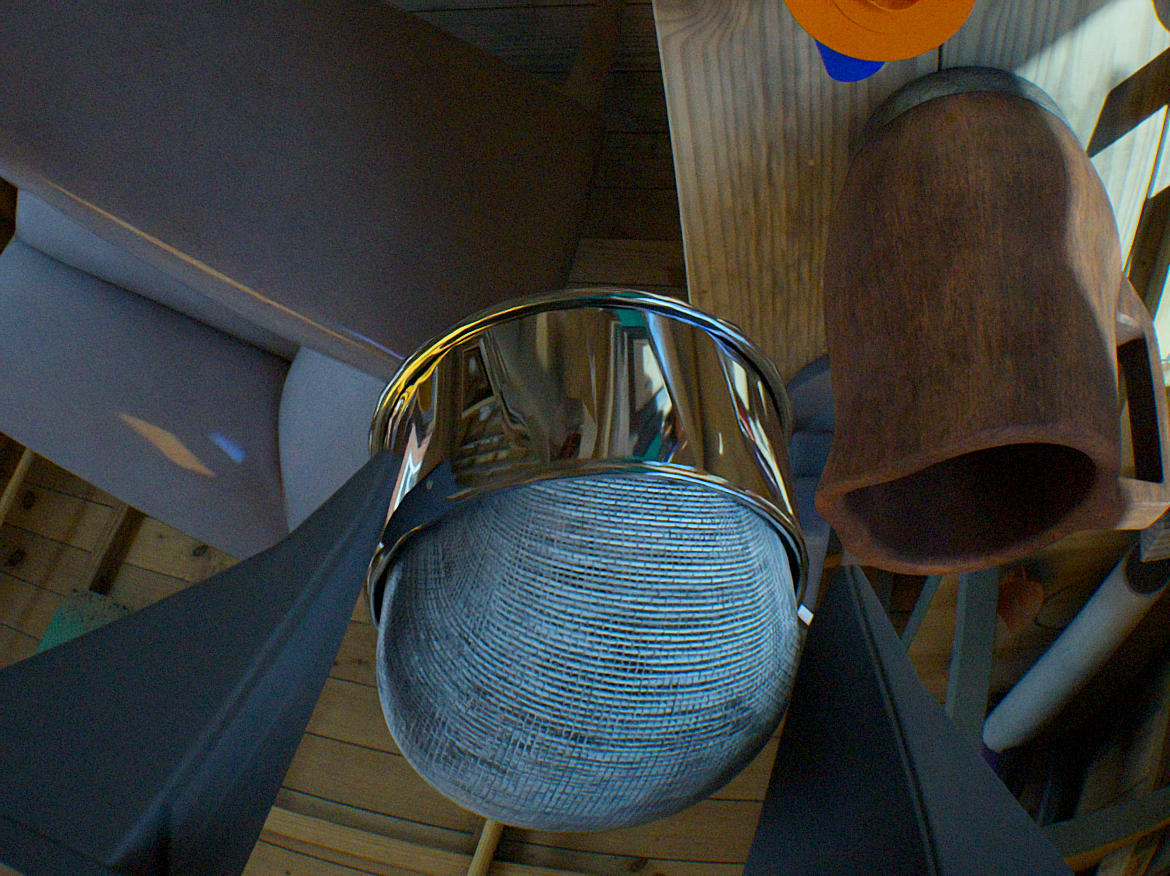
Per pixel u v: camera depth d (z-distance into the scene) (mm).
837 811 87
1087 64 350
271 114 1003
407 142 1047
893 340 301
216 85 999
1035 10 344
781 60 400
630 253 1779
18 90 908
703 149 444
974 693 551
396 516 129
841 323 335
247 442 1350
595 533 112
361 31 1124
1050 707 735
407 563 125
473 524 120
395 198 998
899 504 330
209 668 80
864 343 314
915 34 265
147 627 83
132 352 1359
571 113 1174
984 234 298
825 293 364
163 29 1018
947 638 850
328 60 1077
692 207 469
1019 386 258
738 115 426
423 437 137
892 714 89
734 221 467
